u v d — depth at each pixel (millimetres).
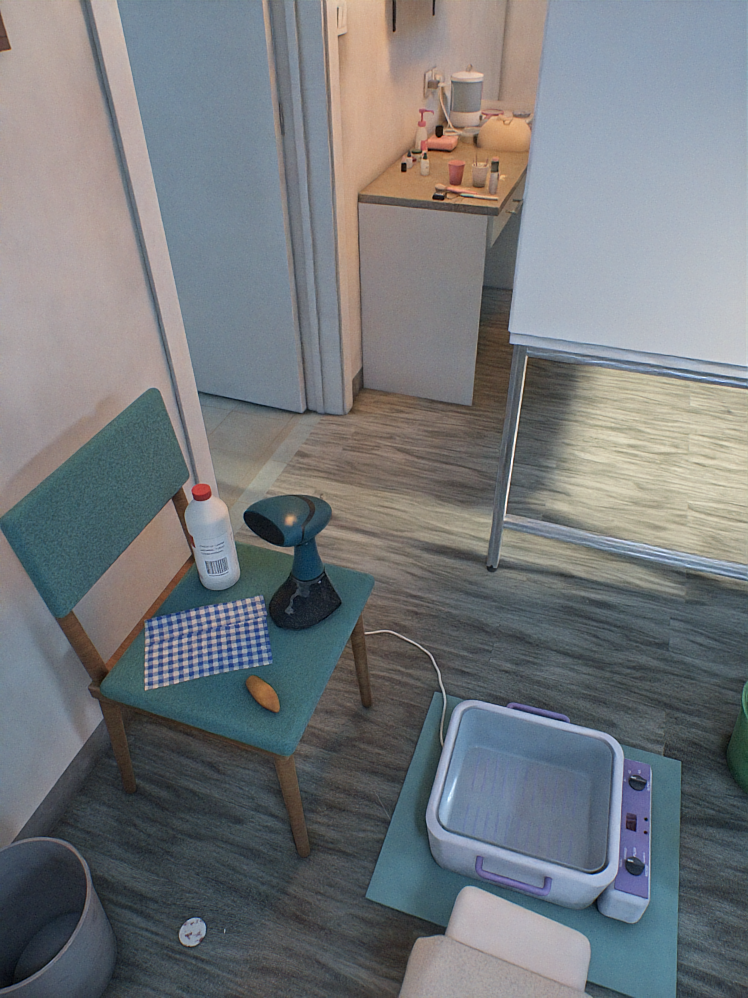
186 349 1629
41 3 1080
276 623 1373
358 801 1583
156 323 1520
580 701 1776
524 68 4155
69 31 1141
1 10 1019
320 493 2420
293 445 2639
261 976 1324
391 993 1302
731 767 1616
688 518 2303
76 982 1199
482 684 1818
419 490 2428
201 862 1484
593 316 1520
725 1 1131
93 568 1232
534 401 2858
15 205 1111
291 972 1329
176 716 1244
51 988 1147
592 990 1302
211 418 2786
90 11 1165
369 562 2162
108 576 1545
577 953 981
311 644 1347
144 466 1330
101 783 1621
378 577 2113
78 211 1240
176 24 2048
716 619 1976
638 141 1291
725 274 1381
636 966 1324
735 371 1497
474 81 3042
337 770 1640
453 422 2747
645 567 2134
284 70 2061
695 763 1645
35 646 1368
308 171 2224
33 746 1424
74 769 1573
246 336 2659
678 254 1387
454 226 2410
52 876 1320
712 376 1538
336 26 2011
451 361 2739
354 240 2519
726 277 1383
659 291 1442
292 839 1519
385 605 2028
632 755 1653
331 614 1404
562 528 1955
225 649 1338
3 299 1127
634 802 1442
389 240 2519
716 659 1871
